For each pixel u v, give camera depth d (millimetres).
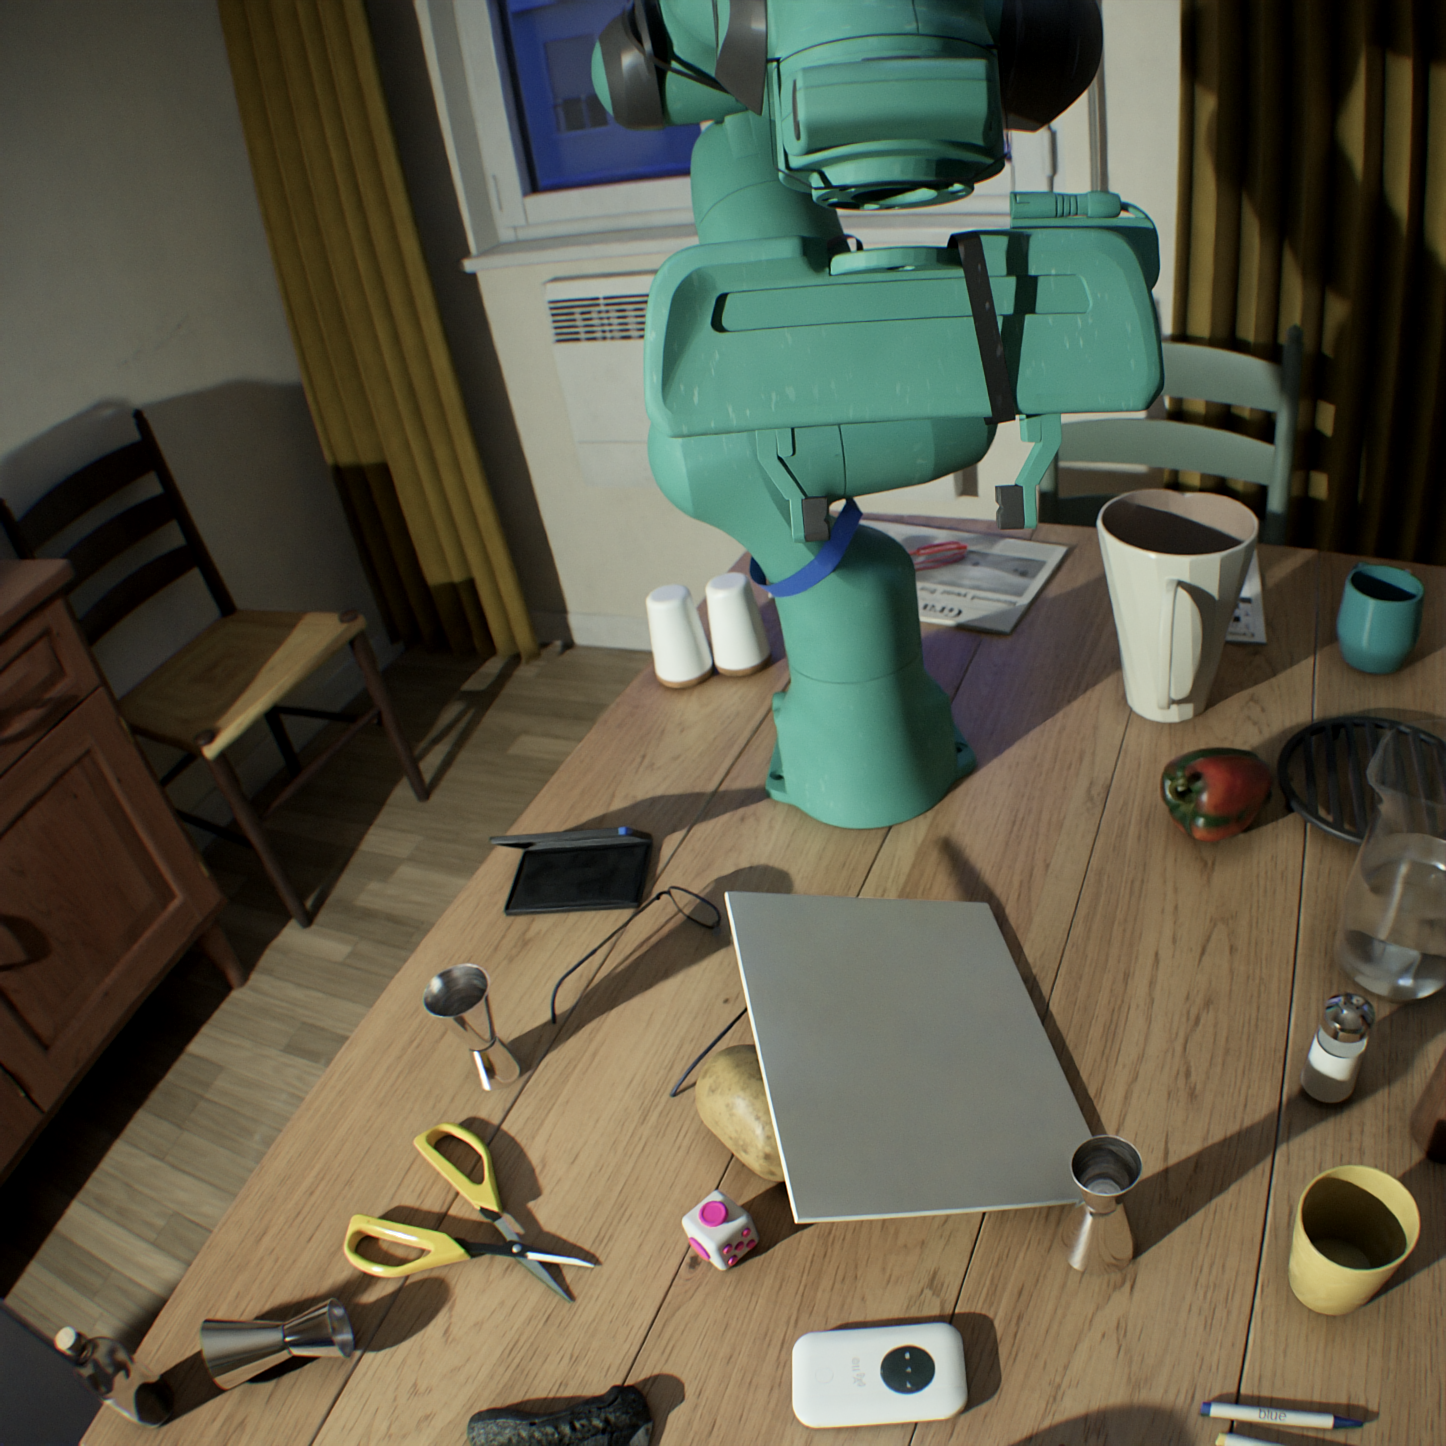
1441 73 1262
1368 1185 607
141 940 1605
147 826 1592
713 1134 744
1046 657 1150
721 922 897
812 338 411
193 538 1967
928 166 380
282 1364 613
